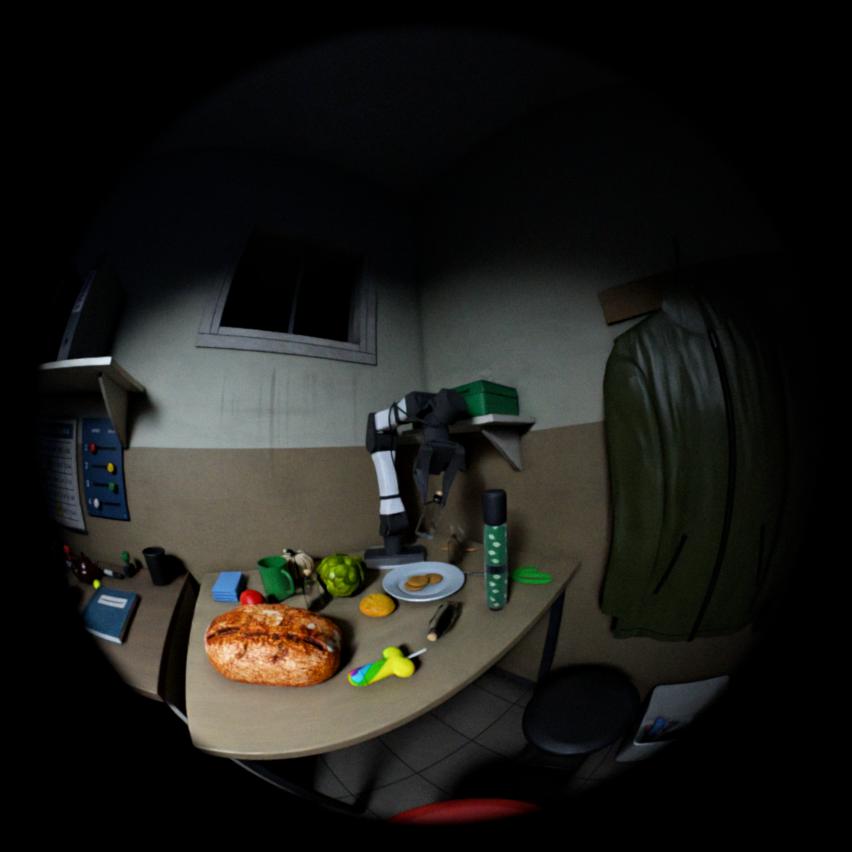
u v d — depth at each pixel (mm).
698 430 269
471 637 330
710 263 240
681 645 223
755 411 160
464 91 411
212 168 396
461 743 328
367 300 969
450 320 1011
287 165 692
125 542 258
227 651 155
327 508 769
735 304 167
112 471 264
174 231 382
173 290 443
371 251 1008
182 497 456
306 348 781
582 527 583
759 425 151
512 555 671
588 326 581
